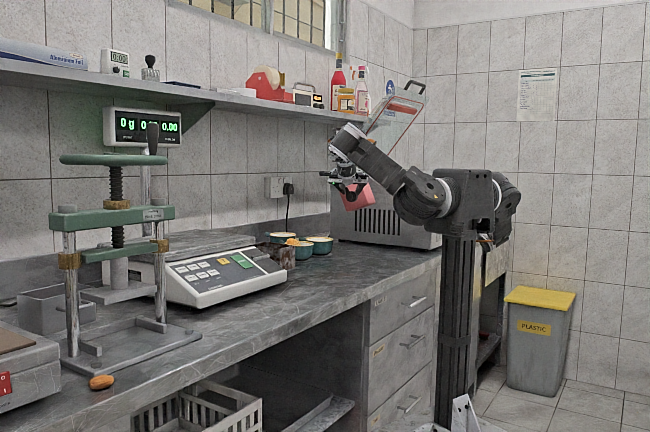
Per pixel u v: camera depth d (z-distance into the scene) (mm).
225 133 1913
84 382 811
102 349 921
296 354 1687
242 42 1953
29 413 708
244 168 2018
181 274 1212
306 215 2371
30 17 1284
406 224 2030
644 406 2622
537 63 2898
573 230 2874
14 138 1275
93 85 1240
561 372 2849
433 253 1995
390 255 1941
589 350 2881
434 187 1189
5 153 1260
